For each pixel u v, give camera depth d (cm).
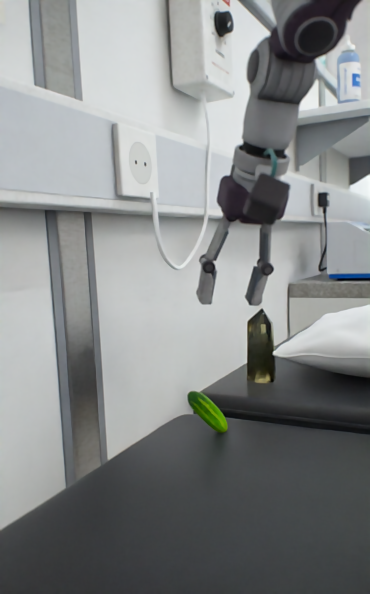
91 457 66.8
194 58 80.9
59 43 60.6
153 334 80.2
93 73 66.8
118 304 72.0
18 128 49.2
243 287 112.8
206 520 39.2
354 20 282.5
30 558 35.5
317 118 136.1
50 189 53.0
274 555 34.7
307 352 67.9
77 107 56.7
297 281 143.2
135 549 36.0
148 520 39.5
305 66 37.9
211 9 82.2
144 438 56.5
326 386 68.0
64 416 62.4
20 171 49.5
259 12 117.7
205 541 36.6
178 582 32.4
